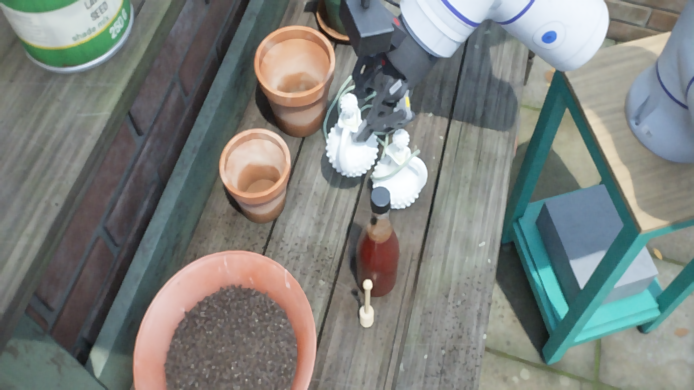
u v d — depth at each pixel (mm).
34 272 425
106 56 498
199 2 981
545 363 1718
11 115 474
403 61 796
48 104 480
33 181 447
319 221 978
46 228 430
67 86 488
